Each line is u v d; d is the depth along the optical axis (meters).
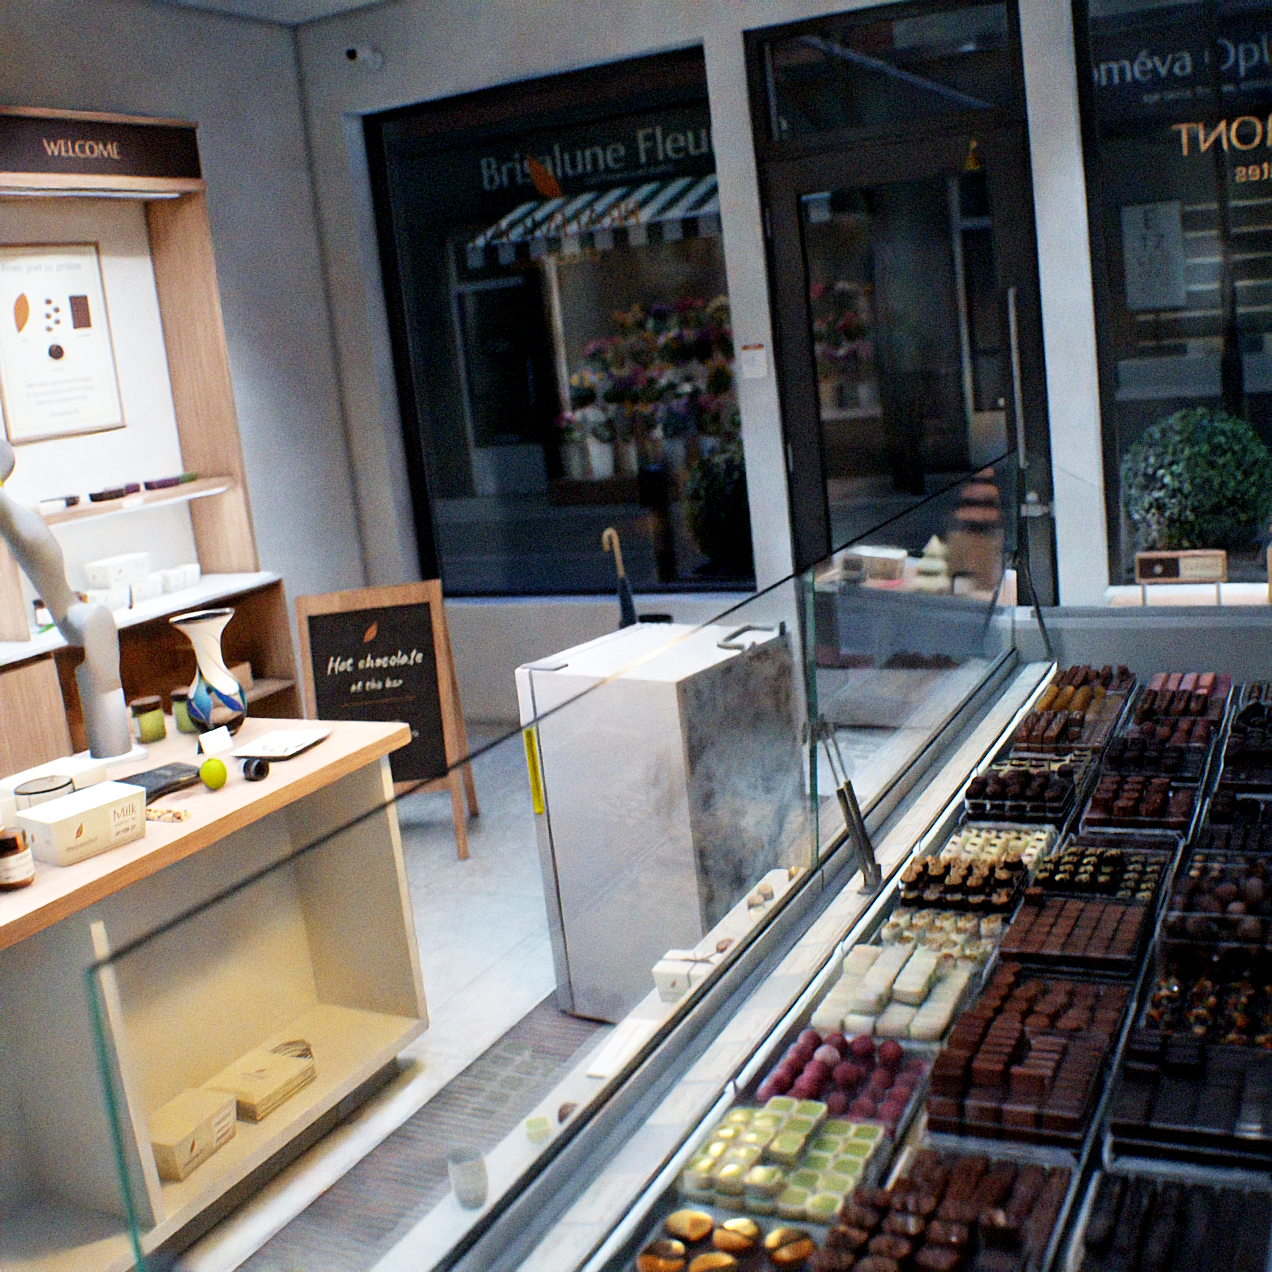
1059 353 4.936
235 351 5.696
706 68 5.262
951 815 2.351
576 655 3.426
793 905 1.960
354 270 6.119
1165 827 2.213
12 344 4.699
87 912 2.421
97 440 5.041
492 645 6.215
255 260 5.800
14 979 2.554
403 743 3.168
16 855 2.356
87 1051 2.505
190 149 5.067
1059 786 2.319
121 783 2.848
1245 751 2.420
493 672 6.242
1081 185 4.843
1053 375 4.961
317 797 3.262
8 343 4.685
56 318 4.865
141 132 4.856
